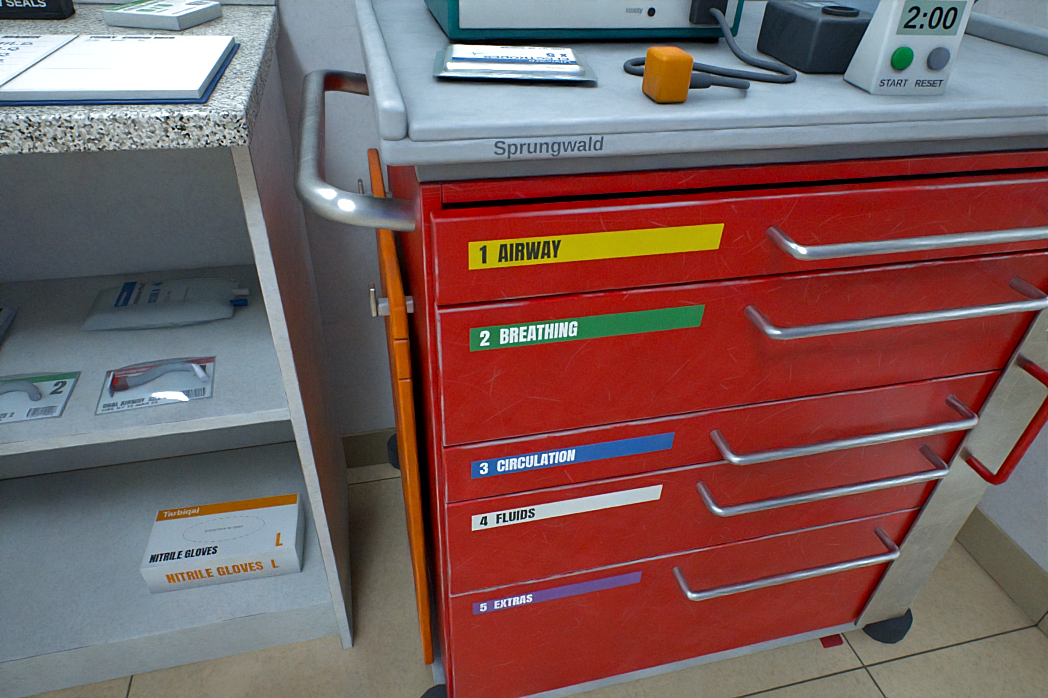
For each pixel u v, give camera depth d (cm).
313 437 88.1
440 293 48.9
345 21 96.2
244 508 115.3
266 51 73.8
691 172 50.1
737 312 57.1
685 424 64.0
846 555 86.8
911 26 52.3
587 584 76.1
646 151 46.1
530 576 72.5
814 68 59.2
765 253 54.0
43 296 102.9
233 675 108.7
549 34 63.8
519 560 70.3
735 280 55.3
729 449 63.4
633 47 65.7
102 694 105.5
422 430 77.1
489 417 57.3
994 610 124.5
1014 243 60.3
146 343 94.3
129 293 97.6
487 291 49.7
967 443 76.4
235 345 94.8
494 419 57.6
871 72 54.3
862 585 92.9
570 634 81.7
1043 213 59.0
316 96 69.8
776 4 63.0
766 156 51.4
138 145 53.6
